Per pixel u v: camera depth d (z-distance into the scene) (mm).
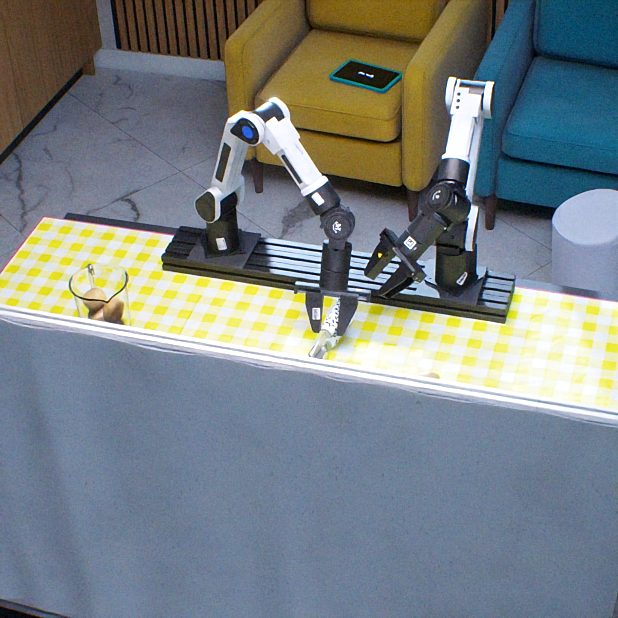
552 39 4030
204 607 1974
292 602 1906
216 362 1631
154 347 1664
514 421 1544
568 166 3796
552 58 4092
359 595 1849
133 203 4328
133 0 4847
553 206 3928
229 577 1918
